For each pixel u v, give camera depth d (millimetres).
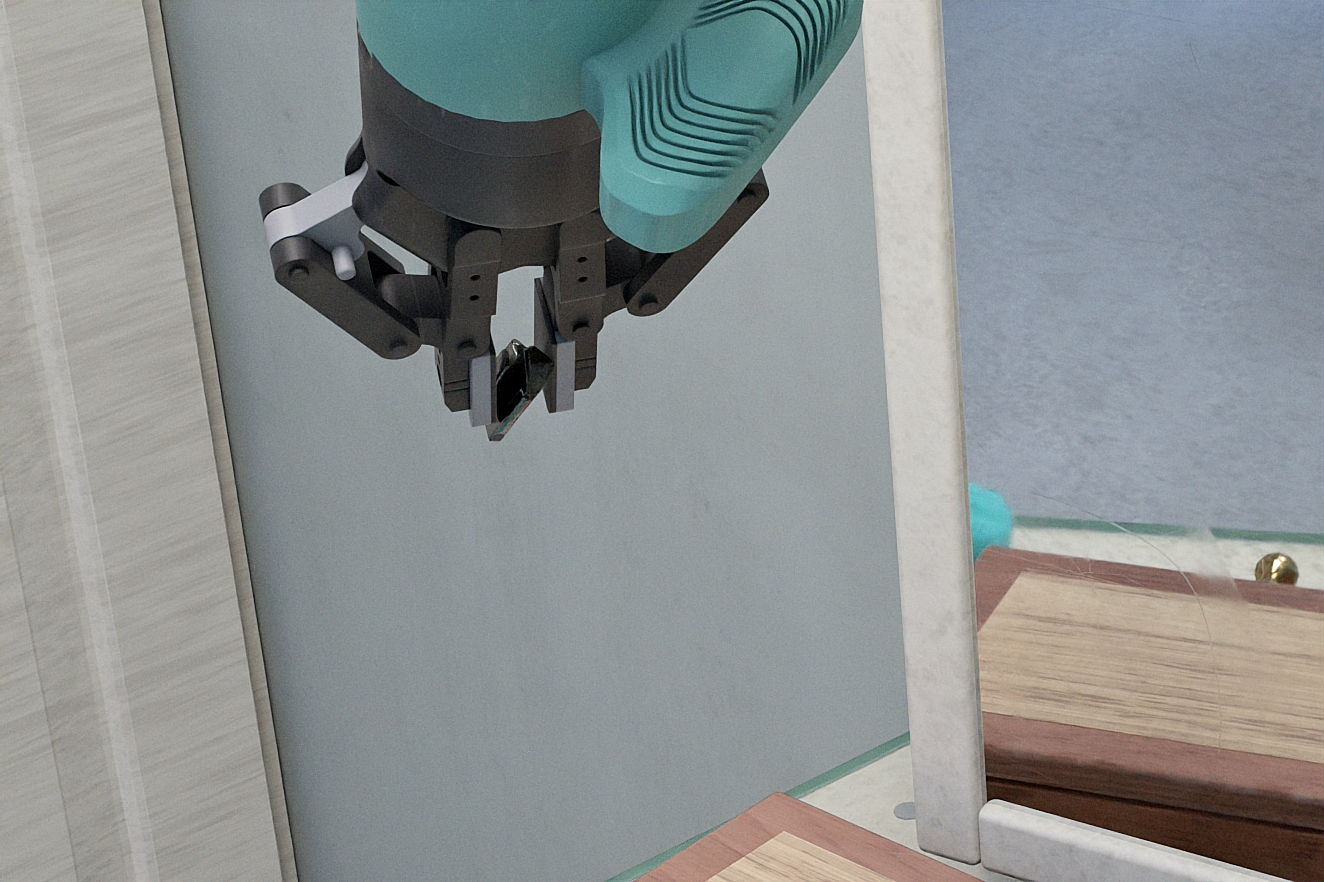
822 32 842
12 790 1910
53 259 1824
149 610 1927
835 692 1553
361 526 1863
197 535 1931
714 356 1540
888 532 1480
